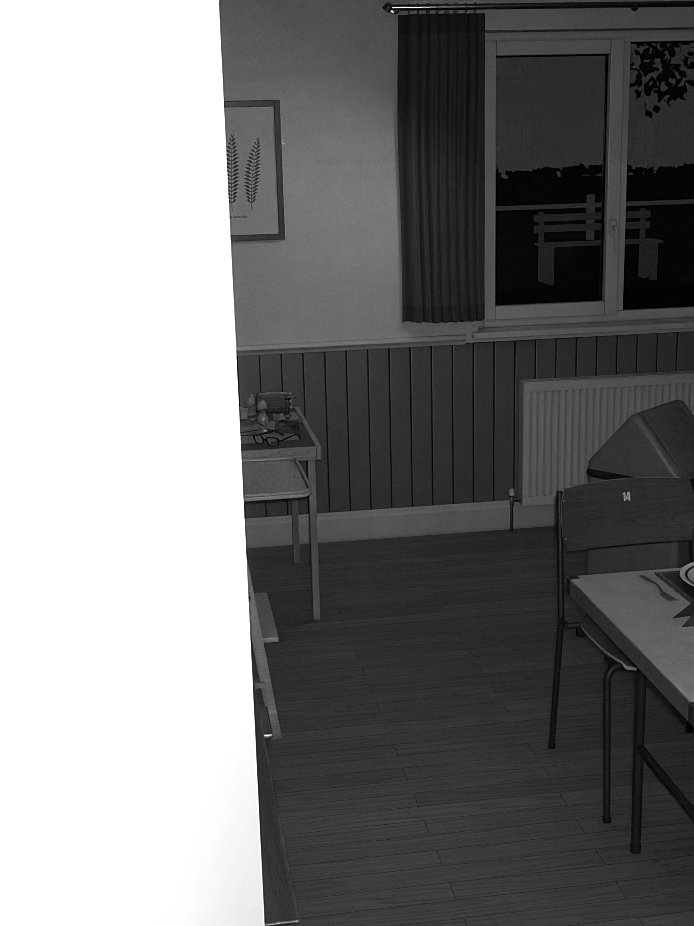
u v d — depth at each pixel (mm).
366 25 5263
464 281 5497
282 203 5371
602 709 4025
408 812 3440
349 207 5440
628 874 3124
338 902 3042
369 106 5347
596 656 4435
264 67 5243
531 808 3443
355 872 3165
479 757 3735
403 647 4561
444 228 5422
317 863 3209
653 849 3230
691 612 2811
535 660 4416
